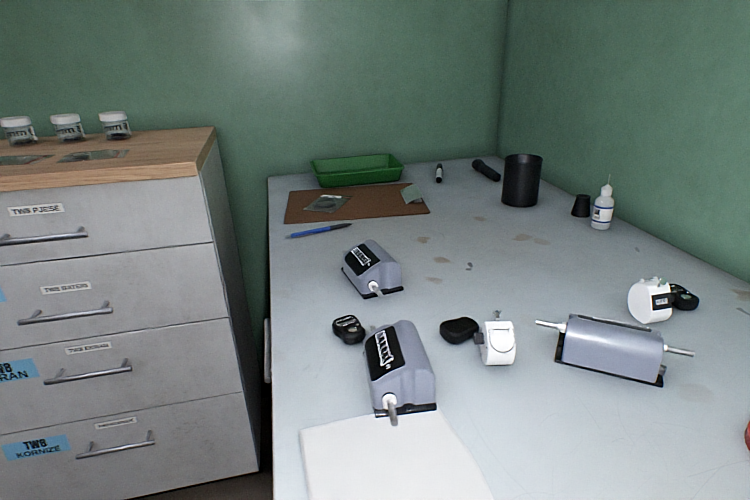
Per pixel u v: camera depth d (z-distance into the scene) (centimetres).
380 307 67.9
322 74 125.5
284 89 125.1
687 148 77.9
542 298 68.5
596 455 43.5
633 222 91.6
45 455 112.6
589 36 97.7
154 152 98.3
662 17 79.8
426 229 93.8
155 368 109.0
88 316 100.4
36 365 102.6
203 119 124.1
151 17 112.6
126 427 114.1
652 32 82.1
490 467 42.7
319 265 81.0
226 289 108.6
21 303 96.3
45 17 108.7
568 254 81.1
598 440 45.1
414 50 127.9
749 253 69.9
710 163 74.2
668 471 41.9
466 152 143.4
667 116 81.0
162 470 121.8
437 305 67.8
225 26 116.4
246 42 118.7
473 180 122.5
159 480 123.0
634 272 74.5
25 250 92.2
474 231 91.9
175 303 103.2
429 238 89.7
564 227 91.9
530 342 59.1
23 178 85.0
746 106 67.8
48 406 107.3
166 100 120.5
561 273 75.1
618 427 46.4
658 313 60.4
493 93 137.4
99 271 96.8
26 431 108.9
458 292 70.9
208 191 100.8
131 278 98.8
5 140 115.1
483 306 67.1
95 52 113.3
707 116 73.8
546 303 67.2
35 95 114.5
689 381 51.9
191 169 90.2
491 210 102.0
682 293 65.4
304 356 58.3
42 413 107.8
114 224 93.5
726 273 73.1
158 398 112.5
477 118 139.6
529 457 43.5
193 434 119.1
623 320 62.7
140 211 93.5
